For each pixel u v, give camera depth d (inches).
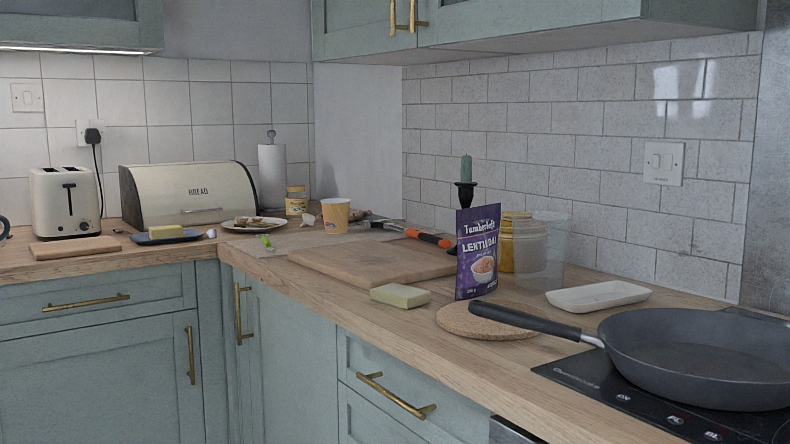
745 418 29.46
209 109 91.54
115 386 68.09
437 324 43.15
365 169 89.54
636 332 38.34
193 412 72.96
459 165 72.04
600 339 34.61
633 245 54.16
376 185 87.58
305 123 100.13
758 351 36.25
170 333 70.22
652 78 51.12
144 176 79.07
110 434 68.52
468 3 49.36
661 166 50.86
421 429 42.80
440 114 73.95
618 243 55.40
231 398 73.68
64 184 69.46
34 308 62.77
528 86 62.21
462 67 69.95
